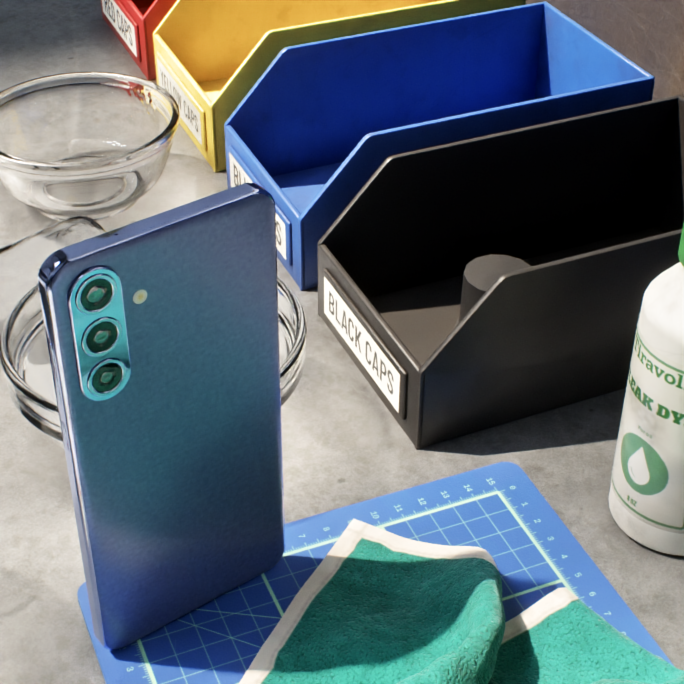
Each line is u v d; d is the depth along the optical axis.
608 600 0.470
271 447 0.445
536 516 0.504
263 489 0.454
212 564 0.457
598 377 0.561
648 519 0.485
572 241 0.655
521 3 0.743
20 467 0.530
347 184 0.607
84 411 0.385
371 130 0.722
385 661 0.432
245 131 0.689
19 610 0.470
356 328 0.565
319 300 0.609
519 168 0.614
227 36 0.794
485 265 0.582
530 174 0.619
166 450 0.415
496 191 0.616
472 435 0.547
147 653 0.450
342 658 0.437
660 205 0.665
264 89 0.680
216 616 0.463
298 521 0.501
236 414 0.426
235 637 0.456
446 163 0.595
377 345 0.548
